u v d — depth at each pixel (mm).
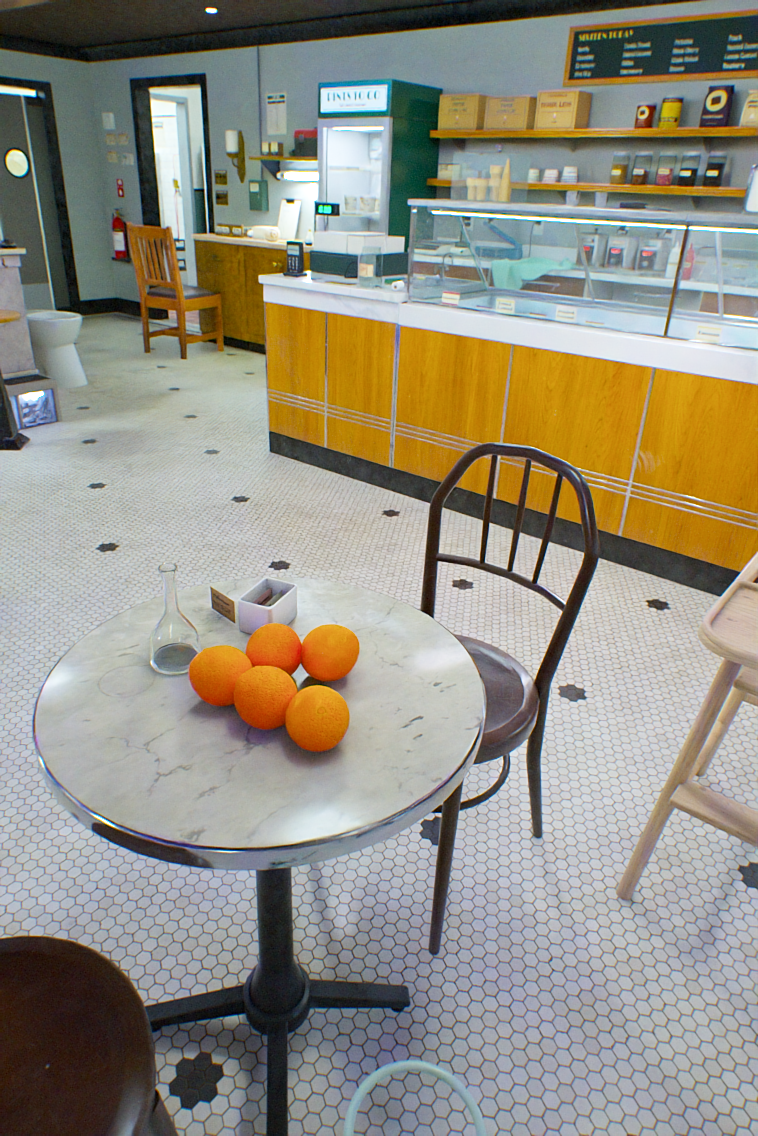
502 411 3154
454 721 964
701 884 1656
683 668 2405
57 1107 810
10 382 4333
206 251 6399
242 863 778
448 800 1376
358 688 1020
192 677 944
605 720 2156
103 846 1694
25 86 6794
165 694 994
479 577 2917
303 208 6136
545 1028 1361
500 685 1516
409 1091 1260
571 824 1799
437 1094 1257
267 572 2896
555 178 4657
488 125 4727
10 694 2172
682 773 1468
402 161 4971
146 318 6256
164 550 3036
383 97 4740
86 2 5108
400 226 5156
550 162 4786
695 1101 1262
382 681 1036
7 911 1539
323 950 1484
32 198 7190
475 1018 1373
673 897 1623
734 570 2774
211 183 6675
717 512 2734
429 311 3214
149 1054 860
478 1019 1372
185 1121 1209
